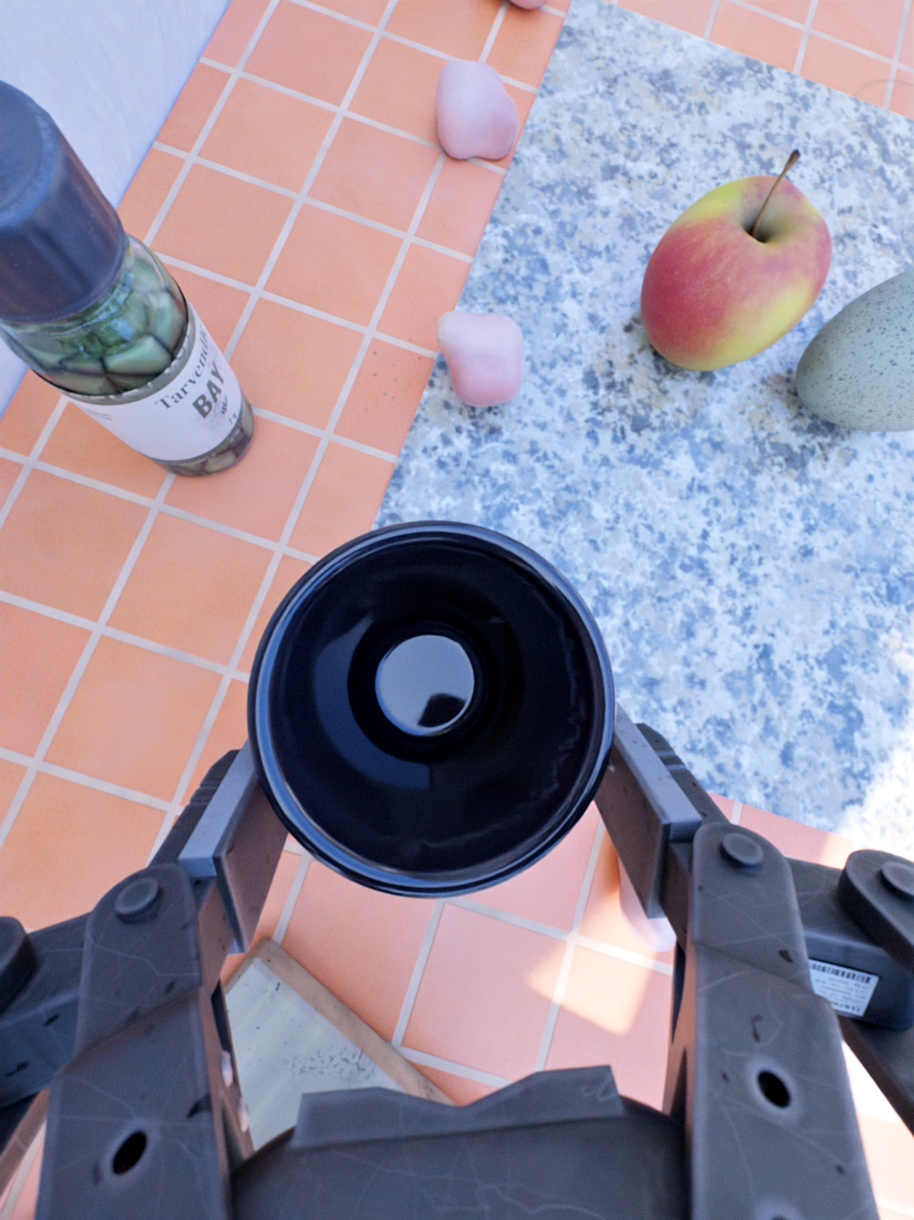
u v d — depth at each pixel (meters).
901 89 0.241
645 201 0.215
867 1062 0.061
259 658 0.087
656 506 0.193
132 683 0.168
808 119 0.231
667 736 0.179
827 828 0.179
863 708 0.187
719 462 0.198
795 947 0.055
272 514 0.181
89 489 0.177
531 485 0.190
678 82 0.227
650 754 0.088
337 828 0.088
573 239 0.209
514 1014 0.161
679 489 0.195
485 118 0.196
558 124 0.218
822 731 0.184
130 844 0.160
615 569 0.187
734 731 0.181
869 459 0.204
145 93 0.192
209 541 0.177
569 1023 0.162
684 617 0.187
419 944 0.162
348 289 0.198
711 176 0.221
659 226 0.214
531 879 0.169
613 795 0.094
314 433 0.187
